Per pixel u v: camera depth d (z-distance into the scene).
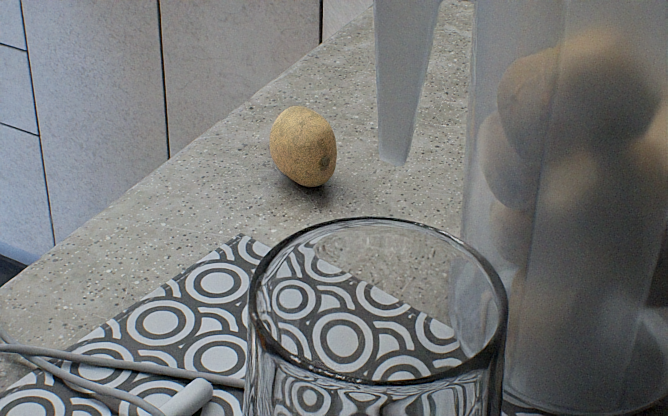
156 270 0.576
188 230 0.611
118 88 1.682
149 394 0.484
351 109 0.753
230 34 1.517
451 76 0.807
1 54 1.787
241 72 1.539
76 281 0.565
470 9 0.930
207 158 0.685
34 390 0.484
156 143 1.696
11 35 1.753
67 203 1.880
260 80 1.528
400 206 0.642
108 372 0.496
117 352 0.508
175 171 0.669
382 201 0.646
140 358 0.505
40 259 0.583
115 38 1.636
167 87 1.627
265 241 0.604
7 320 0.534
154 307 0.540
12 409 0.472
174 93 1.626
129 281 0.566
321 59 0.826
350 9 1.283
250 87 1.543
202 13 1.526
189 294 0.550
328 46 0.849
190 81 1.598
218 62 1.552
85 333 0.527
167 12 1.558
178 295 0.549
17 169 1.907
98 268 0.576
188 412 0.465
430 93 0.780
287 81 0.790
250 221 0.621
